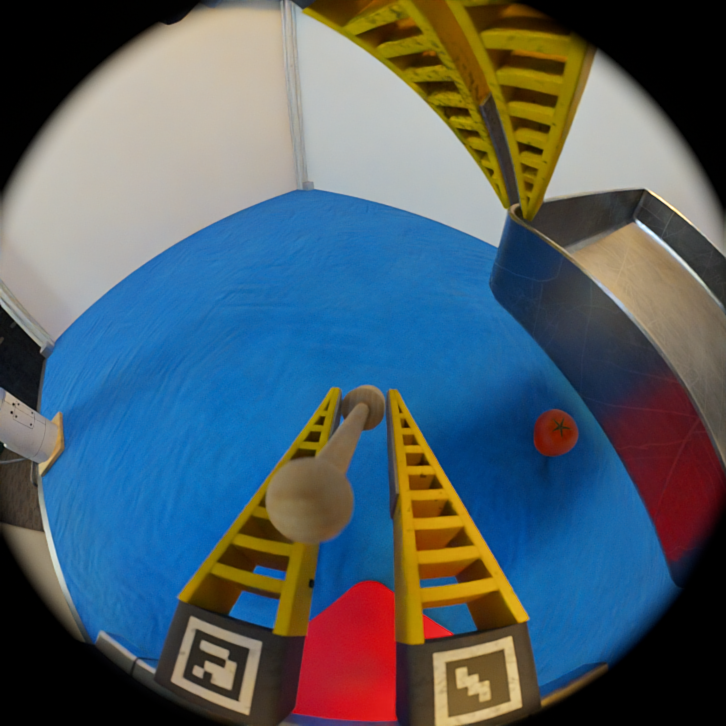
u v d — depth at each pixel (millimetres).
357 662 125
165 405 300
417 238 579
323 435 84
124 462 240
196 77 292
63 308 395
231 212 751
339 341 370
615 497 201
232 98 429
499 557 191
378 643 140
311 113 597
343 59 371
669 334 67
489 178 64
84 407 283
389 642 141
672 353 62
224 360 350
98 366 342
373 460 268
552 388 318
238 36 242
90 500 192
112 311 450
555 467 246
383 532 220
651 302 79
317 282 459
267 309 415
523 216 73
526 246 66
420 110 420
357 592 178
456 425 291
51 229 253
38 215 193
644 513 169
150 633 104
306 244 557
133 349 367
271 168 744
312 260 509
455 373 337
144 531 190
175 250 614
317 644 138
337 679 110
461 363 347
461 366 344
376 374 336
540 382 325
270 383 327
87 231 362
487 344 369
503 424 288
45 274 295
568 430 221
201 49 218
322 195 818
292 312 409
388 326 389
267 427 289
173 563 175
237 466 258
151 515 205
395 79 373
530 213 67
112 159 298
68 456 222
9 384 505
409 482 70
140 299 467
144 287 499
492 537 206
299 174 826
